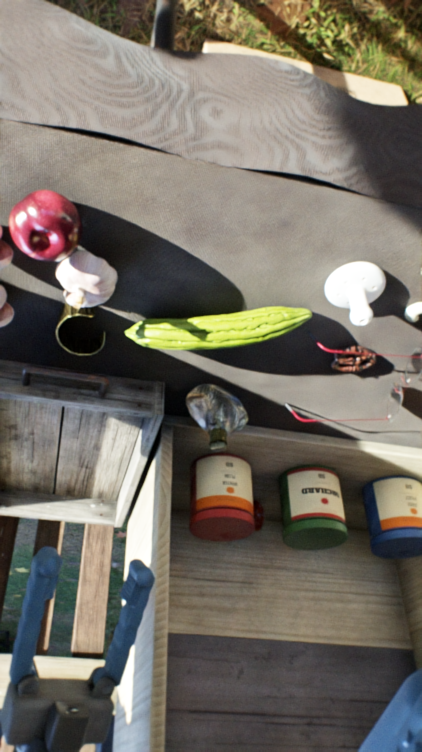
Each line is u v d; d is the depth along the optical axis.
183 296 0.602
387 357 0.678
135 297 0.604
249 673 0.883
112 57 0.509
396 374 0.705
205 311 0.620
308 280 0.580
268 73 0.549
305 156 0.500
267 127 0.516
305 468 0.858
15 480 0.939
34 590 0.528
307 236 0.535
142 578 0.560
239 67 0.551
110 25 1.011
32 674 0.542
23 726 0.526
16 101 0.462
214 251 0.552
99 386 0.700
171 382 0.726
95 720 0.554
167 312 0.622
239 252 0.552
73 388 0.690
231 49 1.025
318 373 0.706
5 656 1.085
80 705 0.540
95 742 0.558
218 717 0.840
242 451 0.834
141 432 0.794
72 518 0.966
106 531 1.295
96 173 0.485
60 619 4.416
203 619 0.913
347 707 0.887
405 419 0.787
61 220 0.477
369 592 1.001
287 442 0.811
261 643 0.912
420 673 0.099
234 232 0.533
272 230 0.530
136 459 0.807
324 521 0.809
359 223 0.522
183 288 0.592
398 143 0.562
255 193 0.498
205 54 0.557
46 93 0.472
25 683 0.532
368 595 0.997
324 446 0.819
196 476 0.835
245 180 0.488
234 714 0.847
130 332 0.622
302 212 0.513
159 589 0.651
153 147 0.478
